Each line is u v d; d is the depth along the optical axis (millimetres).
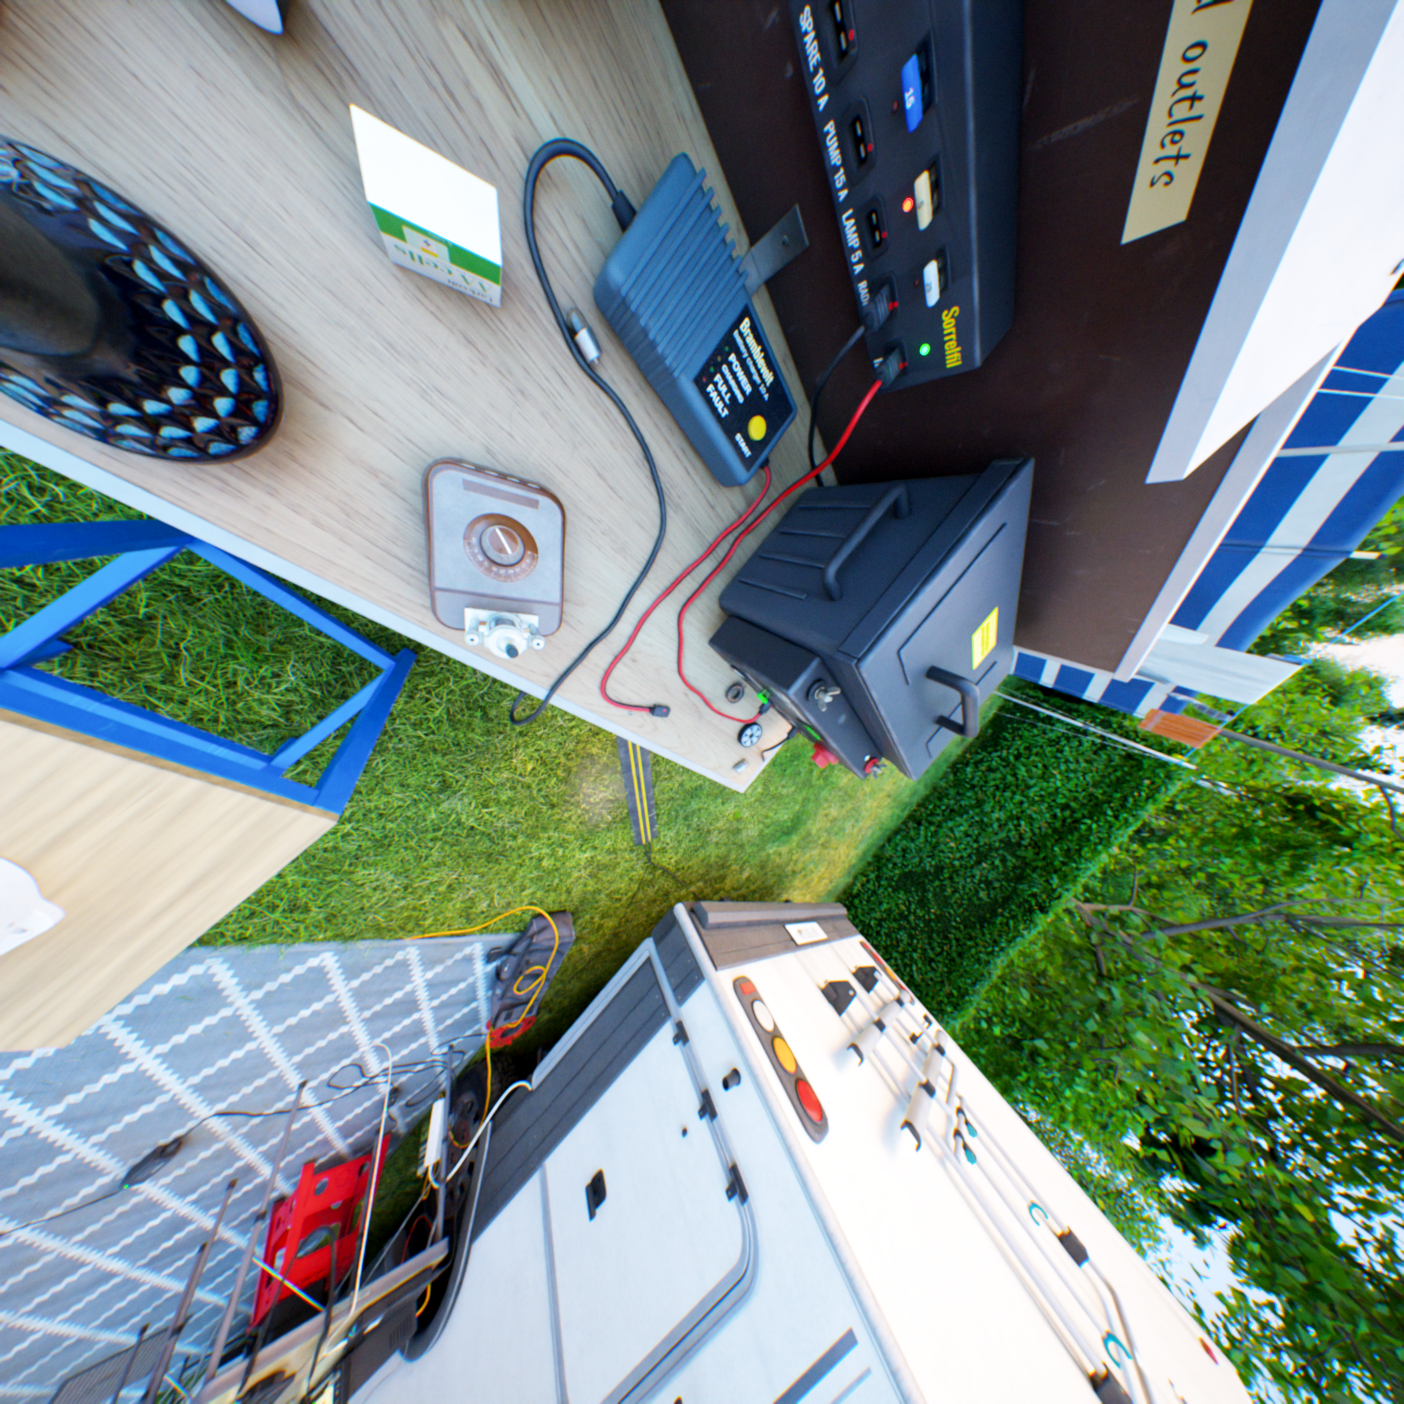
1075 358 211
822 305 282
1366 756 4121
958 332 210
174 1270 1477
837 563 276
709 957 1319
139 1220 1259
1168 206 152
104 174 148
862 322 220
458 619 250
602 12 193
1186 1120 3193
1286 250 104
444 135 187
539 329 242
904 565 272
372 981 1298
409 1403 1217
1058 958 4330
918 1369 677
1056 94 148
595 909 1815
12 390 136
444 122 185
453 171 165
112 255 125
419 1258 1179
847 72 157
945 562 248
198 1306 1686
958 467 319
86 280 119
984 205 168
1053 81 146
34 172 119
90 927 336
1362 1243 3736
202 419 160
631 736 464
